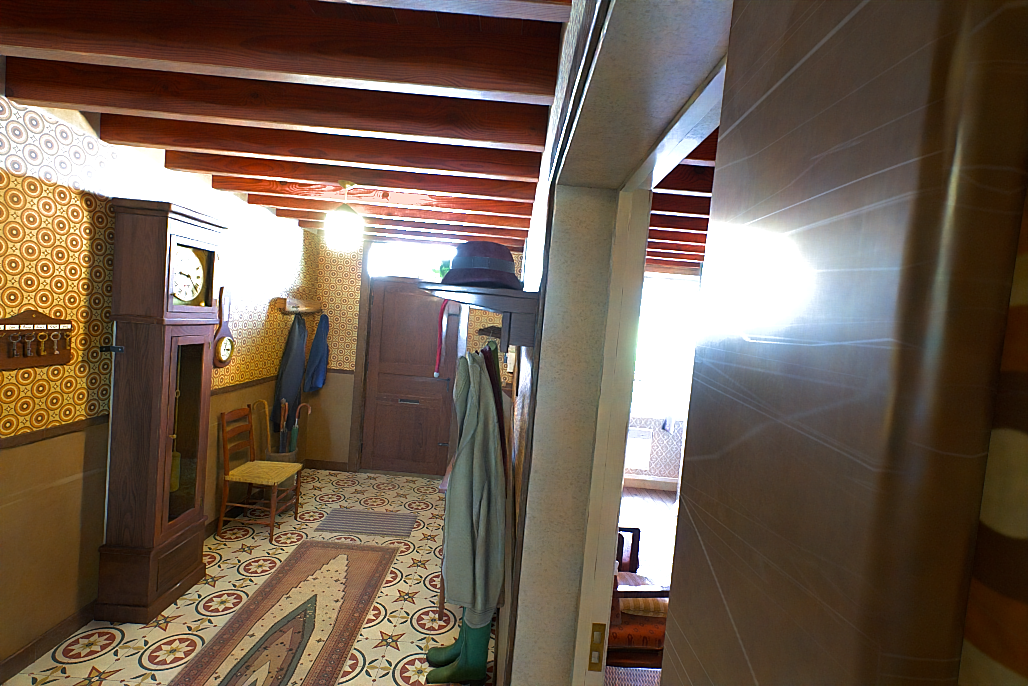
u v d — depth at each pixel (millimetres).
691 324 5272
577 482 1077
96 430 2454
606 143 790
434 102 1894
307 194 3179
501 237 4088
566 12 1076
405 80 1475
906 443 68
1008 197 64
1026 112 64
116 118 2325
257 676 2230
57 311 2192
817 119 93
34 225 2057
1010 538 65
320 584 2992
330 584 3000
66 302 2231
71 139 2190
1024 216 67
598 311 1057
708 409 130
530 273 2417
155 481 2514
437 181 2749
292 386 4213
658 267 4945
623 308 1039
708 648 119
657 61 540
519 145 1909
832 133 88
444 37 1468
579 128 740
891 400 70
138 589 2523
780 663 90
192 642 2419
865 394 74
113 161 2418
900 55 73
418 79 1475
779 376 98
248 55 1475
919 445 67
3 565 2058
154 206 2389
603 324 1058
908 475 68
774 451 97
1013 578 64
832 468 80
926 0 70
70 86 1901
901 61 73
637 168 870
